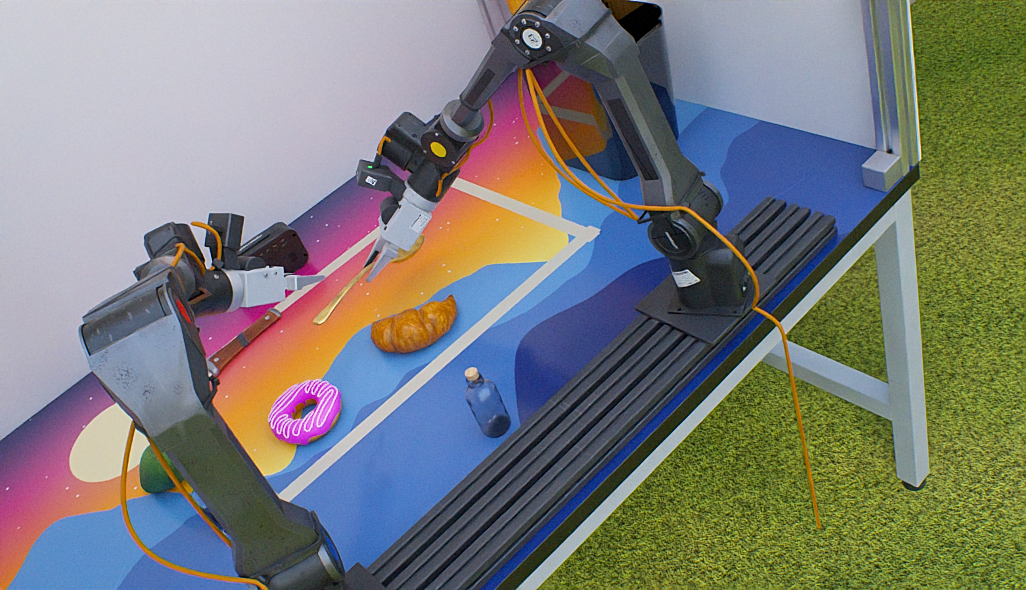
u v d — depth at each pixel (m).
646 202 1.148
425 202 1.365
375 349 1.439
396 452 1.271
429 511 1.141
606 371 1.222
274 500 0.911
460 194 1.676
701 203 1.165
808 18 1.365
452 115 1.250
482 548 1.084
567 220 1.527
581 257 1.450
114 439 1.472
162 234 1.153
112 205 1.560
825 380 1.791
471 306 1.444
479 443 1.238
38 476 1.462
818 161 1.446
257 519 0.897
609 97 1.085
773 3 1.395
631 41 1.073
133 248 1.605
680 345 1.214
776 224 1.324
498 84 1.175
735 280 1.191
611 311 1.344
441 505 1.142
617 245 1.445
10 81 1.404
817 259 1.295
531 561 1.097
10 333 1.519
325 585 0.959
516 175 1.666
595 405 1.191
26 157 1.452
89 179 1.523
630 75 1.072
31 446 1.524
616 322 1.325
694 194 1.161
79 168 1.508
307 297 1.590
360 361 1.429
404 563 1.101
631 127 1.098
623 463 1.149
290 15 1.650
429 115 1.898
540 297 1.411
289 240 1.625
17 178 1.453
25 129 1.438
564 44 1.046
